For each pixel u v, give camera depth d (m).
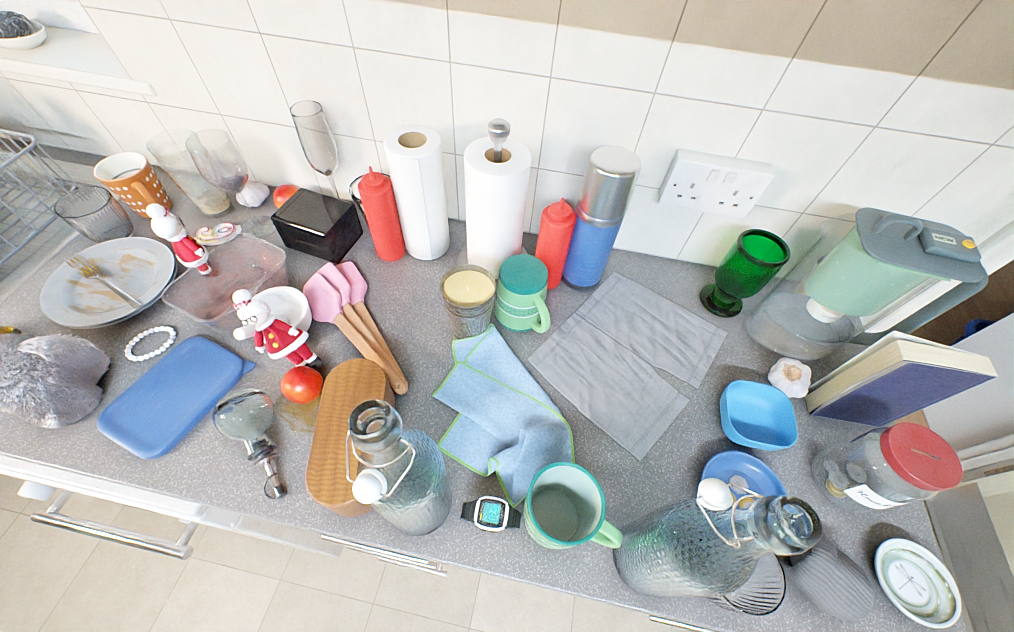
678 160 0.627
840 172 0.625
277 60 0.662
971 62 0.490
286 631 1.192
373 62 0.634
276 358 0.615
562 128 0.658
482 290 0.609
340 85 0.675
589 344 0.707
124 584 1.236
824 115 0.567
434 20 0.569
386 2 0.563
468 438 0.607
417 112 0.686
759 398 0.651
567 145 0.680
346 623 1.209
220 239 0.790
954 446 1.540
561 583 0.512
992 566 1.235
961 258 0.514
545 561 0.525
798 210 0.690
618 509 0.564
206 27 0.642
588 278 0.740
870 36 0.489
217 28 0.640
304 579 1.264
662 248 0.816
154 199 0.771
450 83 0.636
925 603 0.511
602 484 0.581
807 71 0.530
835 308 0.613
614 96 0.602
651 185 0.708
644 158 0.671
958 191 0.613
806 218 0.699
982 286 0.542
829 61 0.517
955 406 1.565
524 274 0.646
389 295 0.748
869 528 0.566
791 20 0.492
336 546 1.162
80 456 0.568
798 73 0.534
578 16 0.532
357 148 0.770
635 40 0.541
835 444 0.631
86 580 1.237
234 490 0.554
